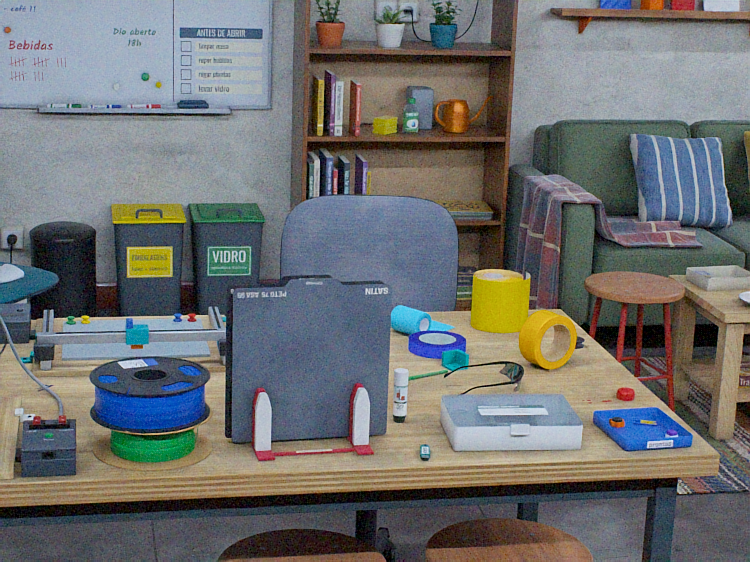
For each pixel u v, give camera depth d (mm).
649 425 2698
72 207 5815
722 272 5039
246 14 5728
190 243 5943
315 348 2529
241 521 4032
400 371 2656
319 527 4013
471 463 2502
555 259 5362
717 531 4079
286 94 5858
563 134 5836
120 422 2414
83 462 2446
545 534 2927
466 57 5926
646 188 5716
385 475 2474
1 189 5745
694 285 4934
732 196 5981
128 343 2877
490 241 5980
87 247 5608
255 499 2500
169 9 5668
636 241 5440
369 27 5850
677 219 5711
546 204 5456
